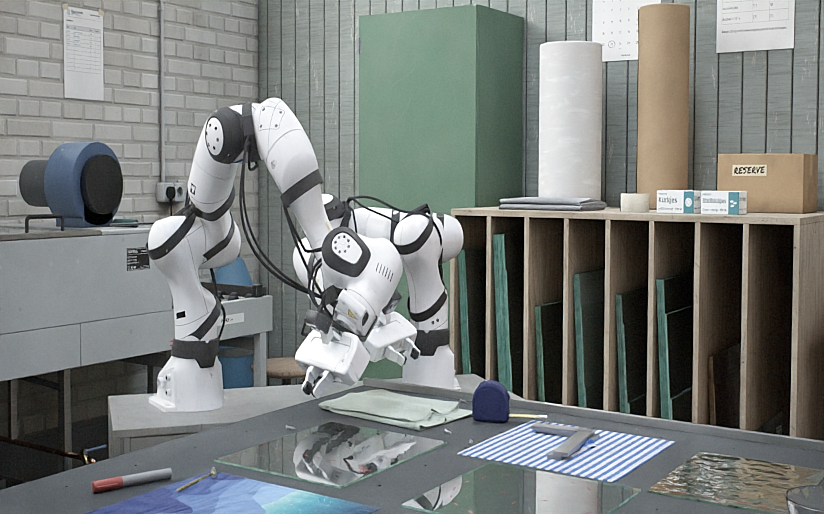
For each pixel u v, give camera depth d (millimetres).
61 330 3403
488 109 4240
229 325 4088
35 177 3878
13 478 3778
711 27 4038
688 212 3480
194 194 2581
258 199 5379
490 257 3779
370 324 2233
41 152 4240
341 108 5056
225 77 5147
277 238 5314
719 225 3528
